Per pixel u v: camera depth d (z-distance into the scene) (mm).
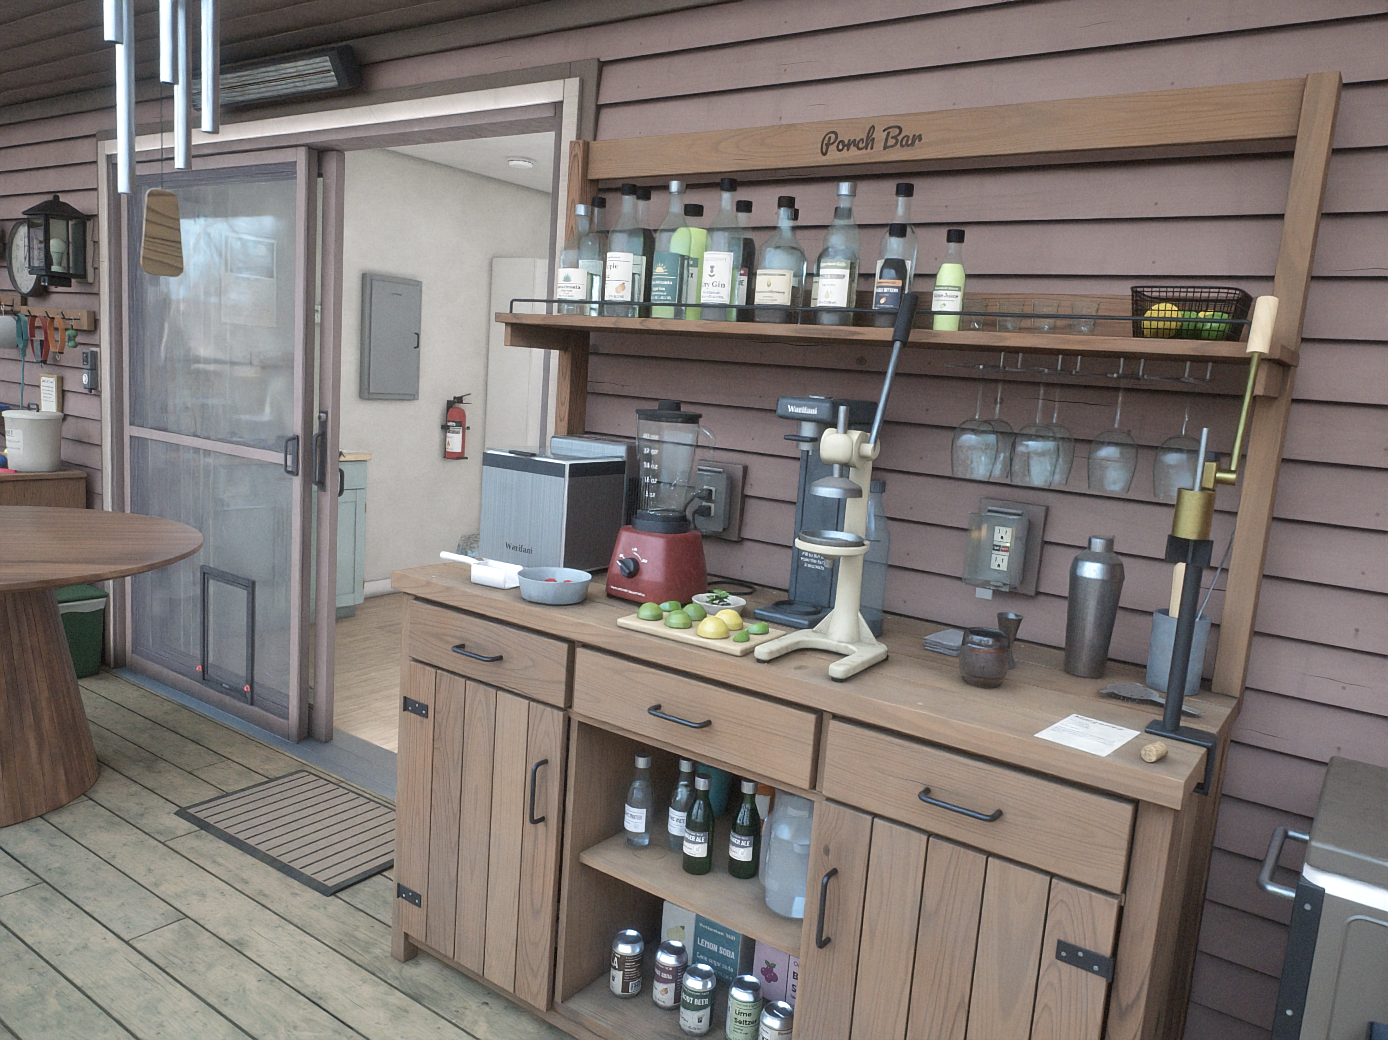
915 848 1556
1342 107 1669
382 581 5798
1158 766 1370
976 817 1455
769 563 2371
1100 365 1912
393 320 5549
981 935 1506
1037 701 1620
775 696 1702
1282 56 1709
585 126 2565
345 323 5369
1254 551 1691
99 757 3350
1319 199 1602
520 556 2271
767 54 2271
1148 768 1360
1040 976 1459
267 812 3022
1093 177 1899
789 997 2088
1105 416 1916
